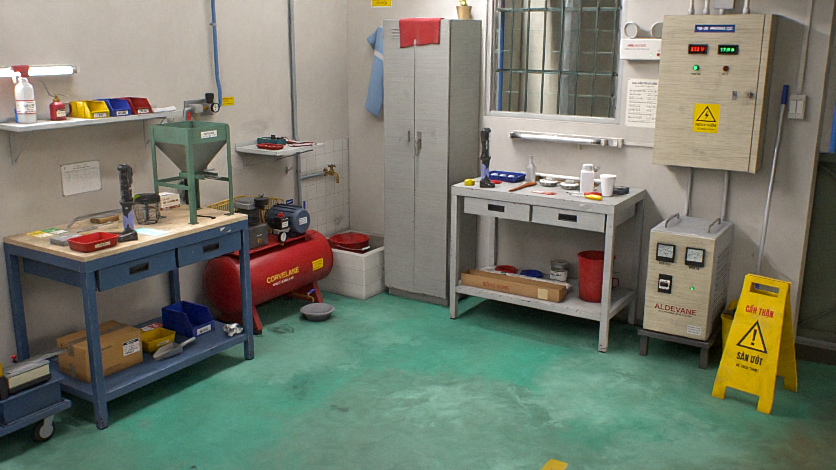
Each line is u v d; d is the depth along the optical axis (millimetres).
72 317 3999
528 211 4464
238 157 4827
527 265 5155
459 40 4776
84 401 3779
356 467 3219
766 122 4202
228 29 4620
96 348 3421
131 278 3535
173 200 4231
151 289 4399
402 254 5181
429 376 4076
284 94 5097
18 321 3699
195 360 3927
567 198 4348
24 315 3721
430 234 5030
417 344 4494
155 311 4444
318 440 3430
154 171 3954
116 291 4204
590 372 4136
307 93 5285
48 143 3762
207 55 4513
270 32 4915
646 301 4254
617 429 3541
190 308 4326
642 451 3355
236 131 4784
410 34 4798
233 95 4724
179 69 4358
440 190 4923
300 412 3682
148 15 4140
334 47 5458
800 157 4155
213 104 4476
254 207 4586
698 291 4092
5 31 3516
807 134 4115
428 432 3504
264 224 4662
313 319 4833
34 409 3333
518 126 4989
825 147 9282
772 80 4153
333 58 5465
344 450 3349
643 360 4292
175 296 4486
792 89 4110
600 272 4481
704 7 4259
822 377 4092
